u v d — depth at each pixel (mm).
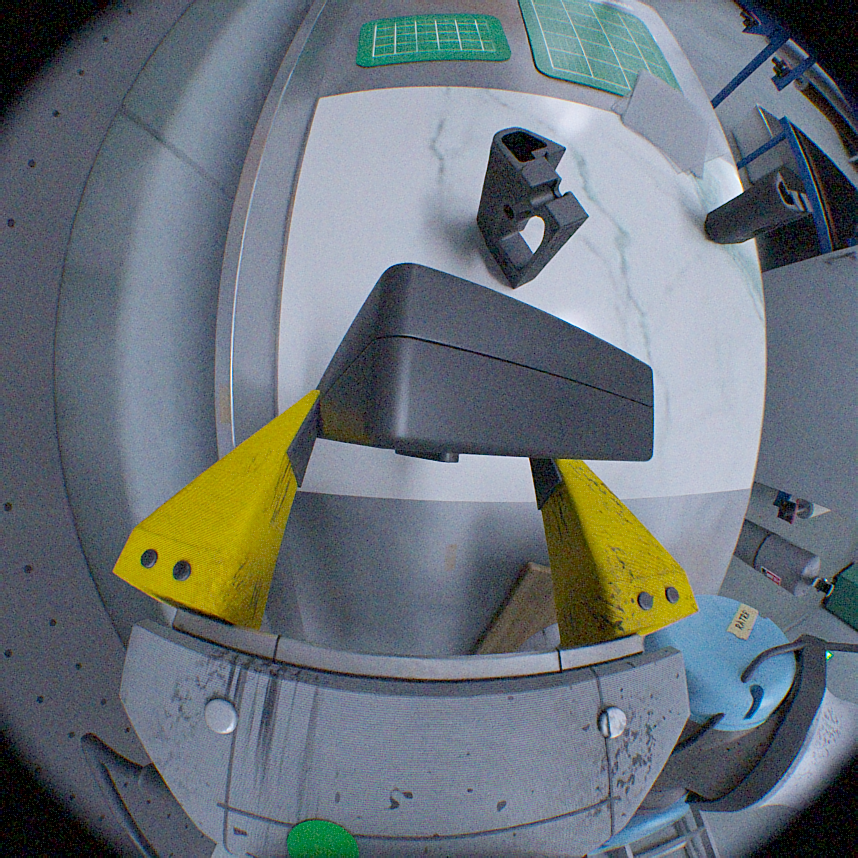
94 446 101
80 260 75
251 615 55
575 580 68
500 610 258
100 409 105
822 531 1151
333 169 211
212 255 181
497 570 257
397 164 209
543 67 180
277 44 137
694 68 719
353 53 184
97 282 90
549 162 123
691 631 98
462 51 180
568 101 189
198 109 107
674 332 221
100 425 105
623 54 164
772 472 744
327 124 202
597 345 50
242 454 73
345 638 275
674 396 229
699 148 183
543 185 118
